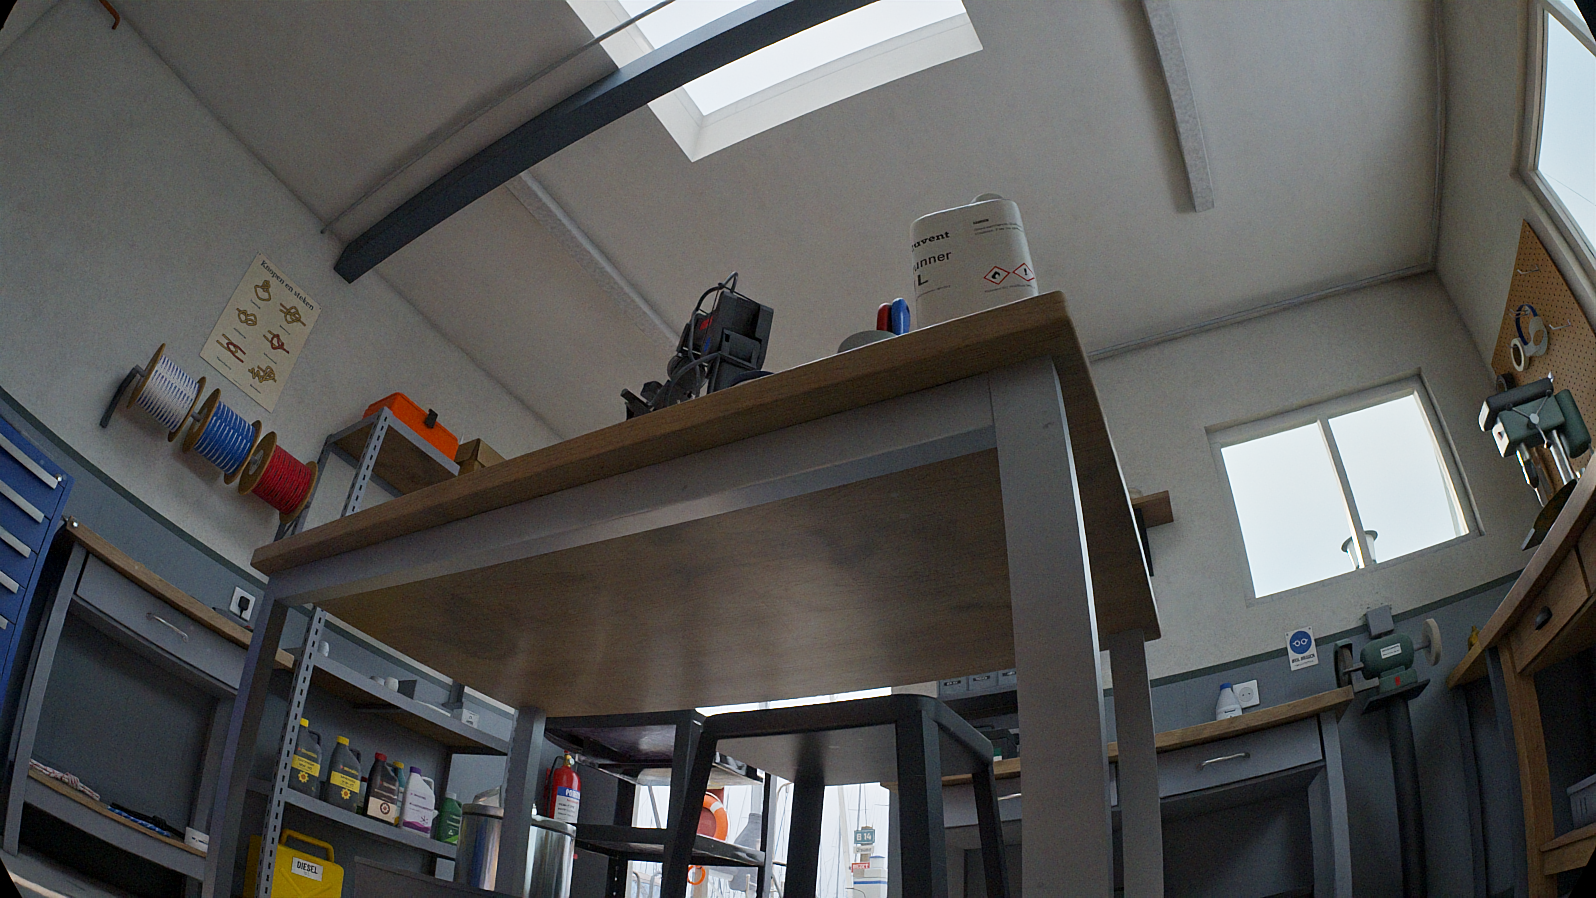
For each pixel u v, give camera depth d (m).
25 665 1.296
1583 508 0.887
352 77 2.184
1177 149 2.319
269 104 2.225
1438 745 1.730
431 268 2.933
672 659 1.162
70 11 1.517
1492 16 1.314
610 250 2.858
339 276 2.763
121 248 1.839
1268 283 2.742
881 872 5.178
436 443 2.691
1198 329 2.995
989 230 0.686
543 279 2.983
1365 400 2.510
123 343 1.832
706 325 1.350
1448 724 1.742
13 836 0.910
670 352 3.225
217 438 1.955
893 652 1.094
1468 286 2.204
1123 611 0.969
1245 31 1.909
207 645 1.674
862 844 5.699
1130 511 0.770
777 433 0.681
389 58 2.141
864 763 0.838
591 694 1.350
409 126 2.373
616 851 2.758
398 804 2.234
